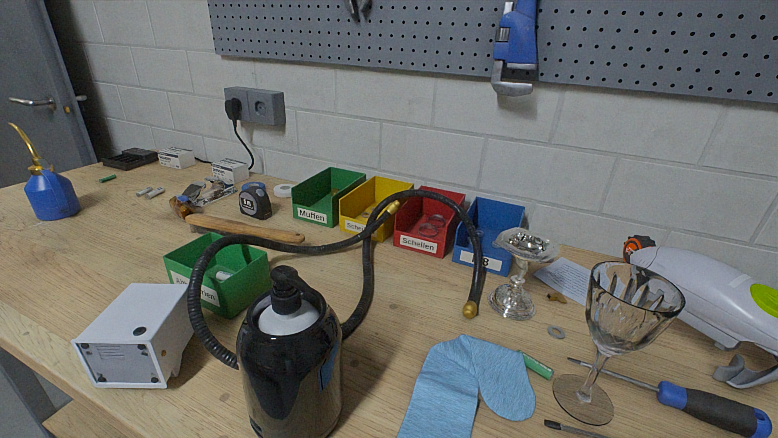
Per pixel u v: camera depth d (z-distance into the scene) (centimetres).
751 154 57.6
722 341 43.3
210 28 92.7
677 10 52.9
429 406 40.1
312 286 58.9
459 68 69.2
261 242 58.8
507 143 73.3
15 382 91.7
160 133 118.8
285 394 30.7
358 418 38.9
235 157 108.3
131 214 78.3
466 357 45.1
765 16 49.3
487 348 45.7
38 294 54.0
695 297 44.2
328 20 76.3
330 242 71.5
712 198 62.3
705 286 43.4
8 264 60.3
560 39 60.5
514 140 72.6
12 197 83.1
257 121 92.6
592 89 63.3
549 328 52.2
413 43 70.9
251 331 30.4
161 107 113.2
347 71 81.6
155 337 37.6
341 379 35.9
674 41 54.5
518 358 45.4
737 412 38.1
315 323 31.2
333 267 63.9
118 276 58.9
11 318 49.4
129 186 91.7
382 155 86.7
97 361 37.7
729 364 47.2
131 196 86.4
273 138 99.0
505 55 61.1
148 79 110.5
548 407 41.0
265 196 77.8
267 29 83.4
